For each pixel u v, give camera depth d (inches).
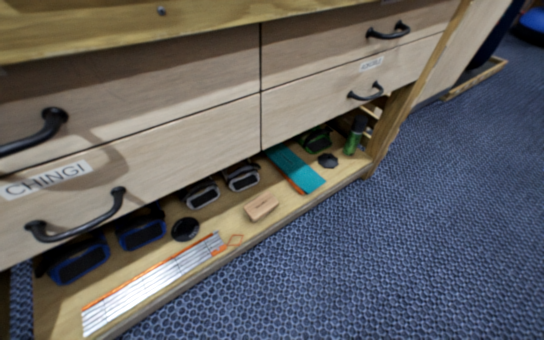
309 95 19.26
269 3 10.72
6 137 9.46
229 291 32.61
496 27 69.16
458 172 50.44
